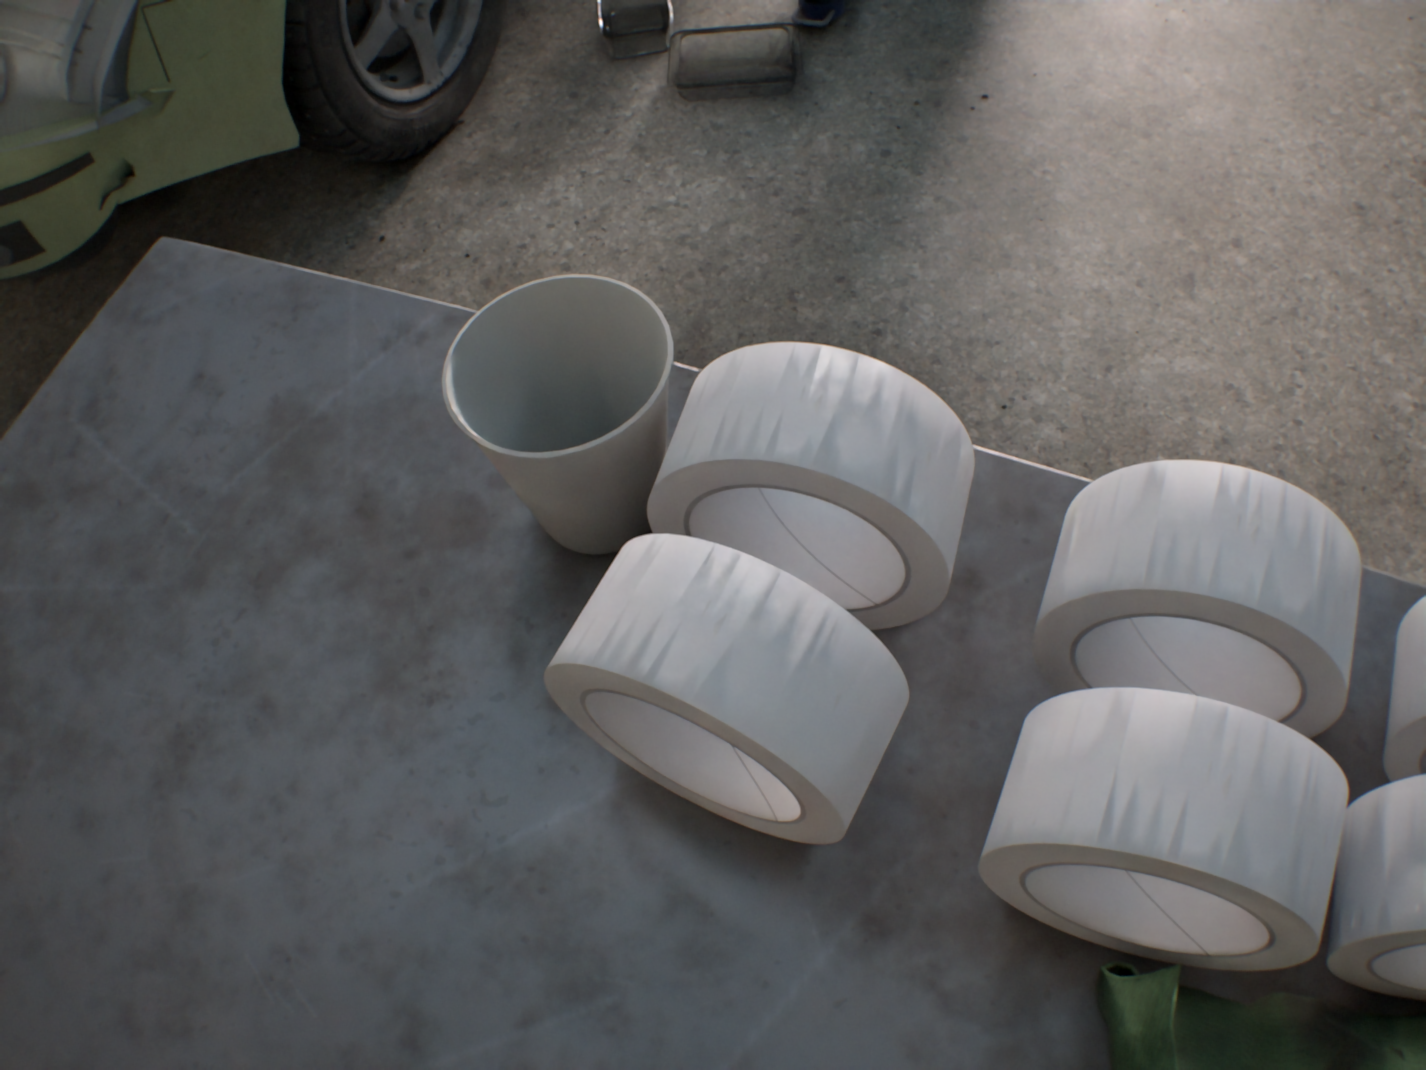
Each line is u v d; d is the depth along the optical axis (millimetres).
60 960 380
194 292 567
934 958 361
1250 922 315
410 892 388
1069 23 1932
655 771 386
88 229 1326
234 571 469
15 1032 365
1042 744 316
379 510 478
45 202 1259
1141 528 329
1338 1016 320
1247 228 1622
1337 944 299
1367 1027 316
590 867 389
